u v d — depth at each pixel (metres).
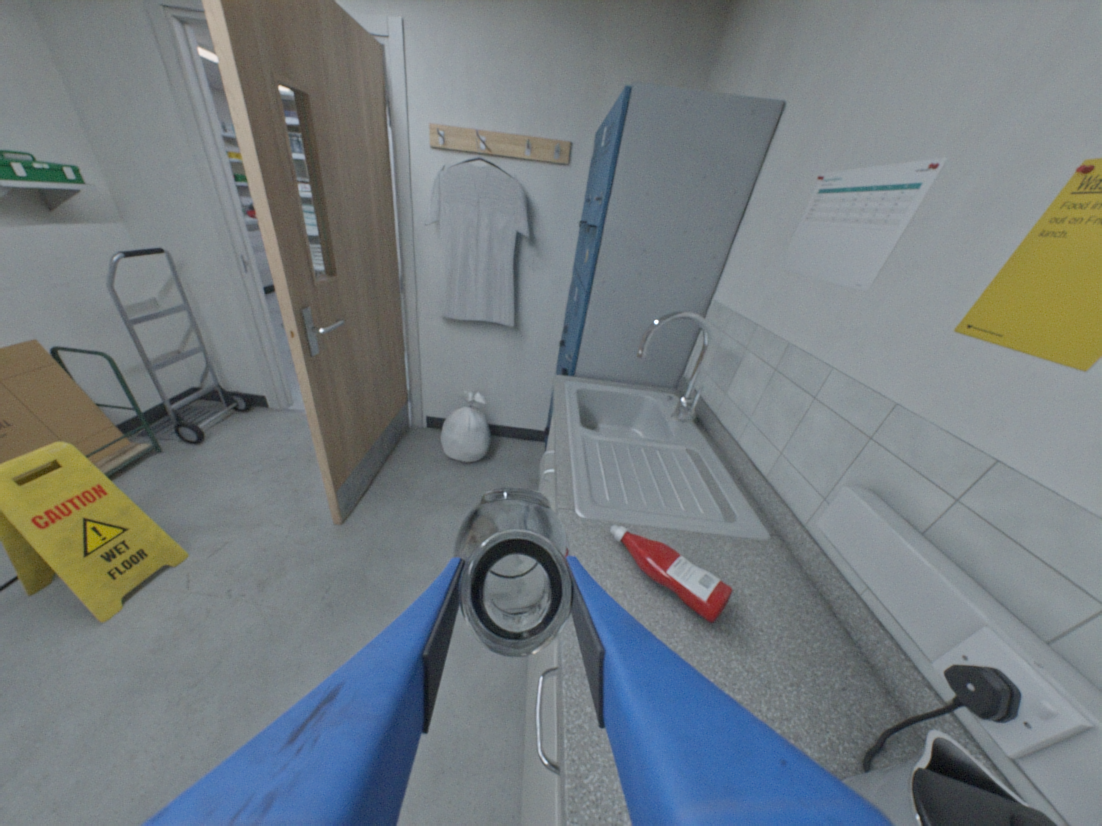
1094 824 0.328
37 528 1.144
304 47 1.104
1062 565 0.392
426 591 0.096
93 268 1.873
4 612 1.283
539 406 2.413
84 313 1.859
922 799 0.273
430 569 1.601
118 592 1.319
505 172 1.673
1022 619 0.416
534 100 1.603
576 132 1.652
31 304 1.664
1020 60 0.489
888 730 0.477
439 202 1.750
